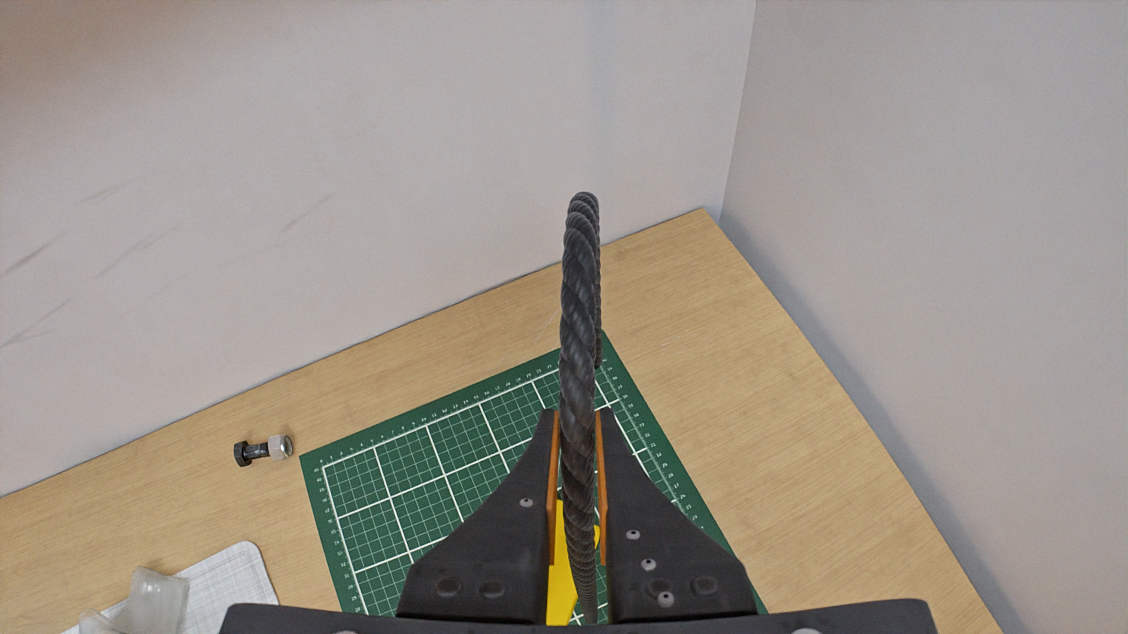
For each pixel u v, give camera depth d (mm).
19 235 316
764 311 562
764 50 474
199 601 424
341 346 567
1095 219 248
